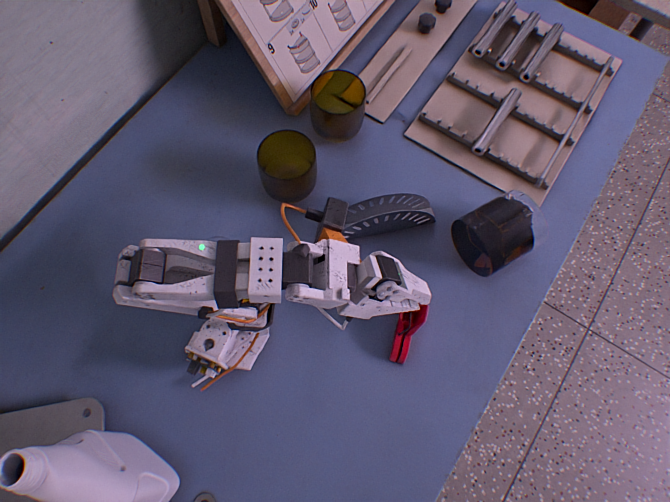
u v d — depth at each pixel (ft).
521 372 4.491
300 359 2.083
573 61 2.658
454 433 1.985
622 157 5.330
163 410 2.001
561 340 4.602
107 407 2.001
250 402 2.017
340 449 1.958
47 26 1.914
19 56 1.882
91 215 2.308
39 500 1.199
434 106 2.536
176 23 2.521
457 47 2.700
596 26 2.773
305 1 2.370
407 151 2.456
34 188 2.308
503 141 2.466
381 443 1.968
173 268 1.616
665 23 2.809
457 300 2.184
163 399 2.016
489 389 2.048
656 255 4.923
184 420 1.988
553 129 2.440
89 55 2.166
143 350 2.087
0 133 1.994
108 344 2.093
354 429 1.985
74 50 2.084
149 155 2.428
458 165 2.415
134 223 2.296
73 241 2.260
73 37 2.044
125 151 2.435
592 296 4.760
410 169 2.419
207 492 1.895
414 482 1.918
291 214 2.323
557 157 2.437
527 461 4.220
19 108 2.007
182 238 2.272
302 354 2.090
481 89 2.531
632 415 4.365
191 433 1.971
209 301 1.622
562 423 4.335
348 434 1.978
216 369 1.940
